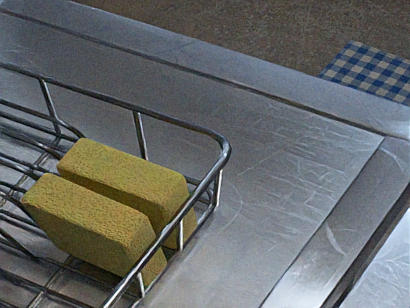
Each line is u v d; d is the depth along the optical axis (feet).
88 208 1.963
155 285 2.308
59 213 1.963
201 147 2.525
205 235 2.375
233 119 2.568
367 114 2.521
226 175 2.470
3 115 2.563
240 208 2.411
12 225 2.438
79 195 1.983
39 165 2.537
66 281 2.334
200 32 6.422
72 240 2.129
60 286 2.327
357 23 6.355
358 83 6.052
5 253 2.393
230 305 2.261
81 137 2.268
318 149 2.491
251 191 2.436
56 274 2.300
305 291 2.248
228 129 2.551
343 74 6.103
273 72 2.627
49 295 2.316
